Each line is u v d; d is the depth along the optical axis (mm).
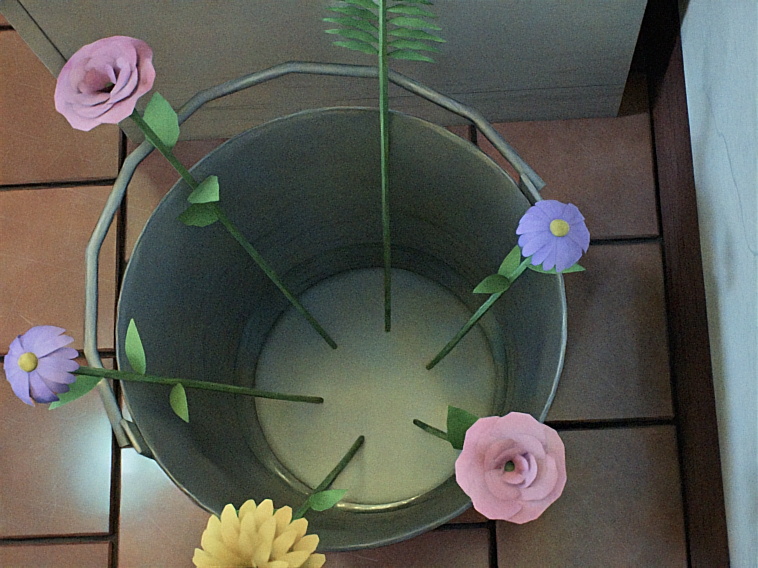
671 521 972
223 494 782
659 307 1013
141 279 787
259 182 843
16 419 1031
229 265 896
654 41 1026
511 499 659
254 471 900
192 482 755
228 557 644
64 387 654
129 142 1083
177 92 977
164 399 807
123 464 1016
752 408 719
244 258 908
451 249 934
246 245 843
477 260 911
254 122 1043
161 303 820
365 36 725
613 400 998
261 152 812
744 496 753
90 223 1068
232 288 918
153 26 864
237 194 839
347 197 899
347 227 945
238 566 645
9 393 1037
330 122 799
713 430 844
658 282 1019
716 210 798
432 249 955
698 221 863
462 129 1063
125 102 662
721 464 821
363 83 971
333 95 992
